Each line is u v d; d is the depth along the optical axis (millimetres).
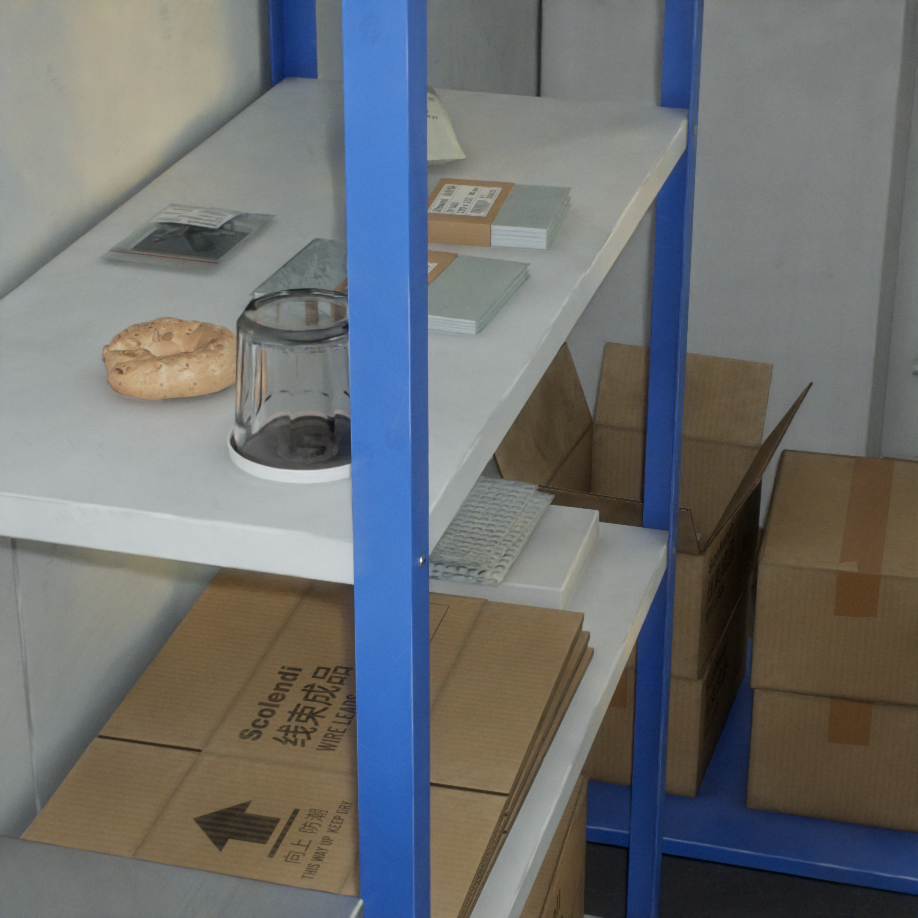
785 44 3064
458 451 1381
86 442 1391
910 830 2555
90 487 1334
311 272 1626
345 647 1939
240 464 1353
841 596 2457
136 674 1982
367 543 1267
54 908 1197
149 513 1305
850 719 2513
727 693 2740
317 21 2242
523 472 2576
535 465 2609
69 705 1848
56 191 1708
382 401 1227
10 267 1648
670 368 2156
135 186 1852
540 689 1877
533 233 1701
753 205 3172
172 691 1872
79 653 1855
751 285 3223
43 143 1676
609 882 2737
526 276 1646
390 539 1262
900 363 3530
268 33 2111
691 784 2609
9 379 1479
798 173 3135
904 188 3400
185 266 1670
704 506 2786
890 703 2501
